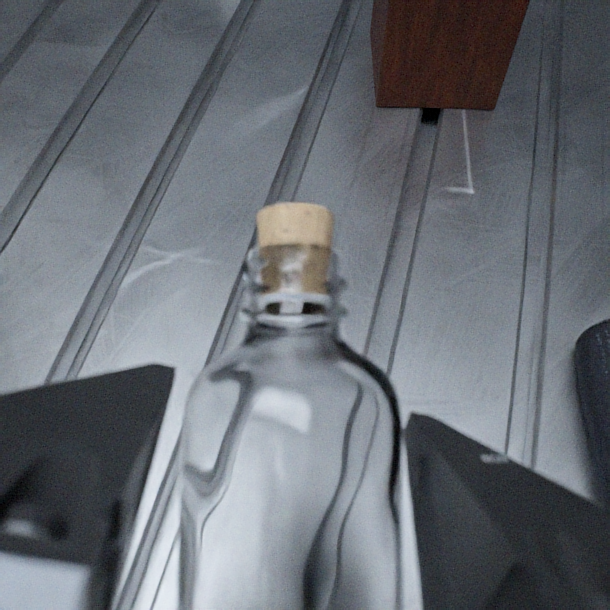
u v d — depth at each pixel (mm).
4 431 71
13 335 224
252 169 265
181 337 224
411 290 234
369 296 233
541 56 305
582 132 277
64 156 269
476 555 79
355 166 266
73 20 319
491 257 242
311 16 319
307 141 289
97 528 57
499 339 224
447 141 273
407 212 268
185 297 233
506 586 71
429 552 96
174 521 203
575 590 70
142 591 192
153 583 193
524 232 248
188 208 254
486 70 264
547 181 273
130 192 259
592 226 250
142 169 265
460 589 81
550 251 244
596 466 193
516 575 70
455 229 249
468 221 251
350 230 248
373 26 294
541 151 287
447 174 264
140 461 77
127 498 70
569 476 198
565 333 225
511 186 260
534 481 94
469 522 83
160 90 290
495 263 240
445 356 220
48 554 51
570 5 326
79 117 293
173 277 237
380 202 256
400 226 264
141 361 219
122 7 324
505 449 204
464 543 83
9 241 246
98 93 307
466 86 272
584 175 264
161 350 222
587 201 257
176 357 220
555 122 282
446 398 212
